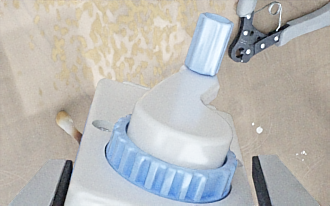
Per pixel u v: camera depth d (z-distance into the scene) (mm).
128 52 501
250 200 208
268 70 568
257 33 539
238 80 558
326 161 645
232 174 205
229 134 203
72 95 495
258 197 198
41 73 477
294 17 558
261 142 598
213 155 197
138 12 491
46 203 186
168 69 523
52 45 472
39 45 468
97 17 478
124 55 501
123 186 192
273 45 560
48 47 471
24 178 504
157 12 498
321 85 603
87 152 205
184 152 193
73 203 185
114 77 504
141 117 198
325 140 633
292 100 594
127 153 196
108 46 492
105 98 250
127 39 496
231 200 204
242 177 221
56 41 471
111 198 184
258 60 559
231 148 241
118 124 208
